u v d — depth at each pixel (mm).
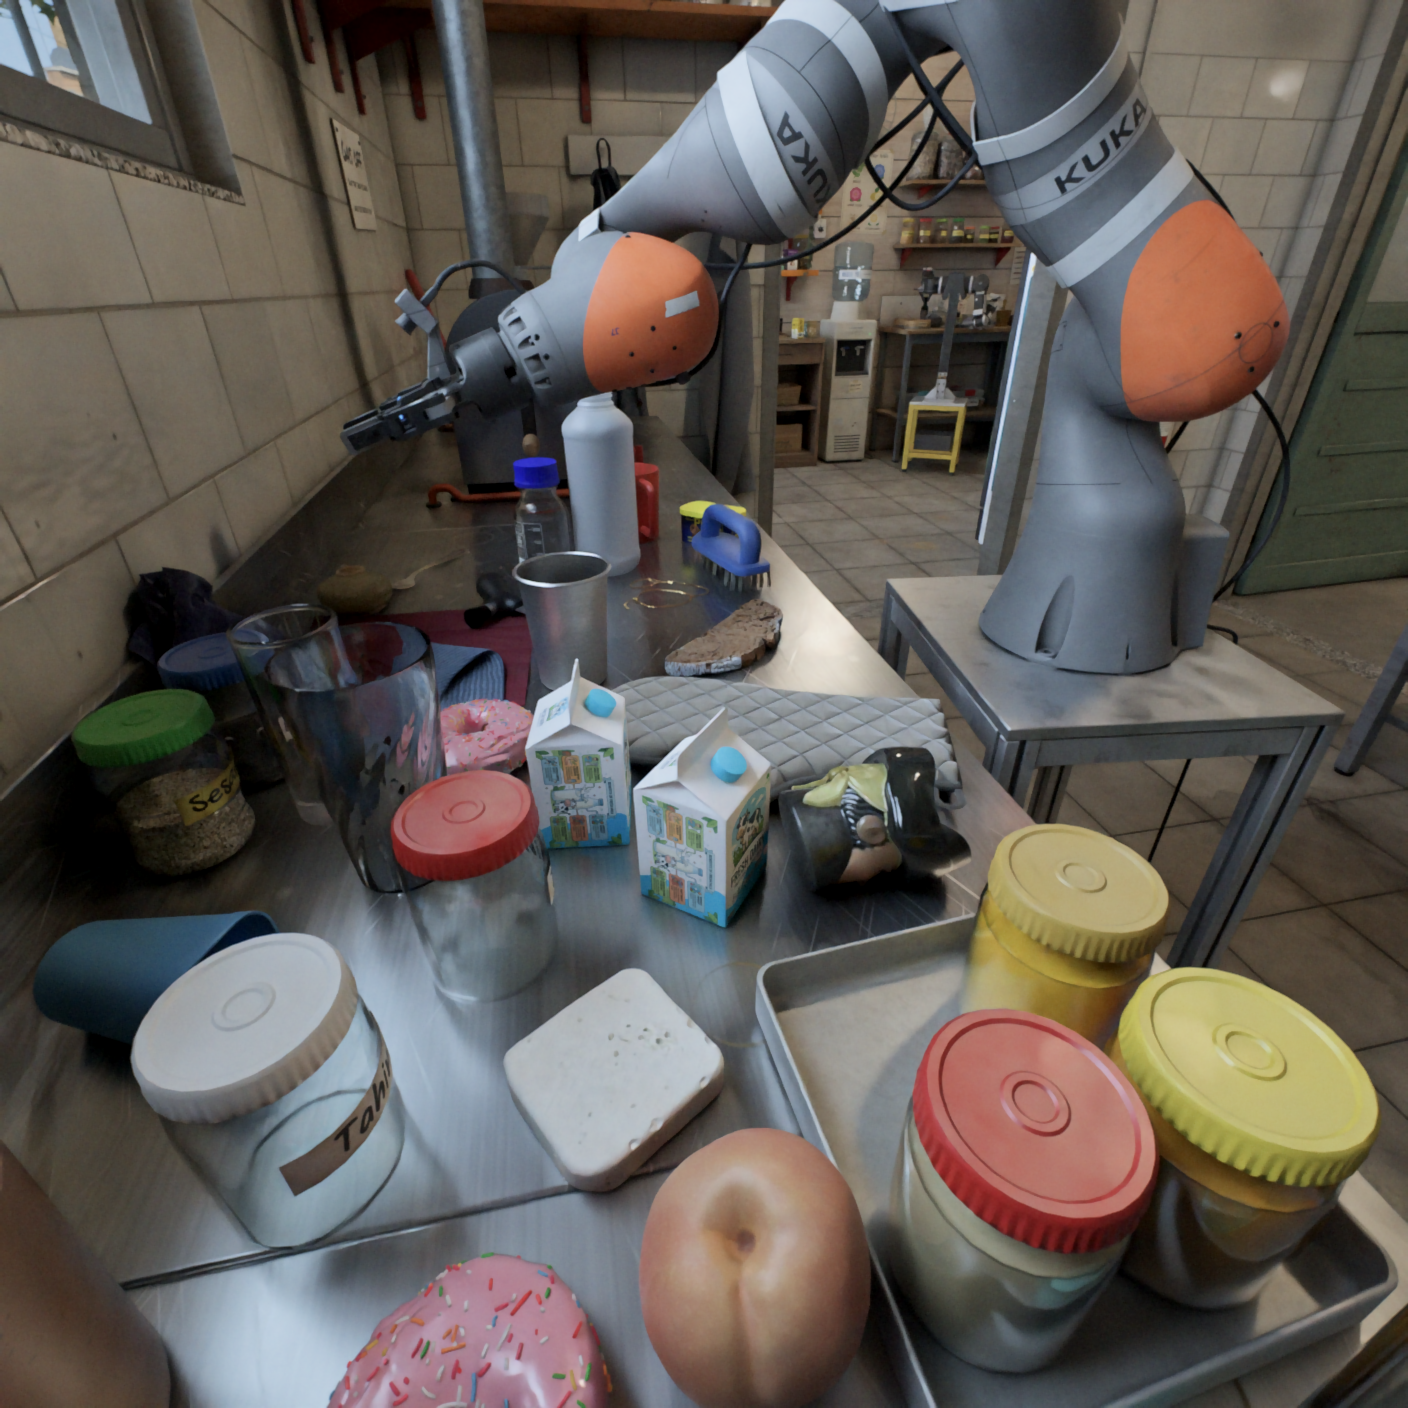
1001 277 5446
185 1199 305
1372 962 1463
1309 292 2529
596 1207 300
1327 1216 242
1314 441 2826
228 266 813
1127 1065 251
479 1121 332
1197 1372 230
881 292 5330
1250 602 3069
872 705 597
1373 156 2326
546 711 477
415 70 1881
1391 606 3014
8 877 399
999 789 542
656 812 411
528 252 1322
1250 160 2408
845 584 3308
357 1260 285
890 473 5178
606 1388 237
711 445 2416
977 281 4623
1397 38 2198
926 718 579
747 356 2263
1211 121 2327
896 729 565
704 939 422
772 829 506
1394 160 2345
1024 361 2680
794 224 658
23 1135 329
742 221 657
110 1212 301
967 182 4866
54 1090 347
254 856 488
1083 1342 258
